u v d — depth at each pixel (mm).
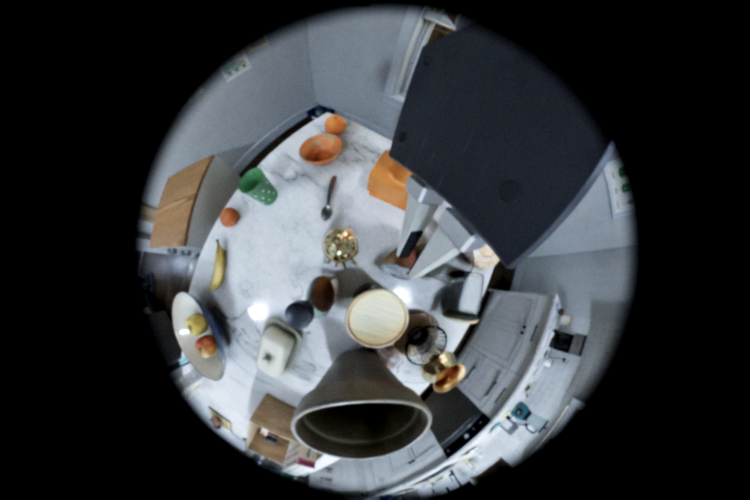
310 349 284
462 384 939
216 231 244
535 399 420
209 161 316
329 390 128
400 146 69
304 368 270
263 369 192
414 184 79
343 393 122
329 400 108
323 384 154
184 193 252
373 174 297
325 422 140
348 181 360
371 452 98
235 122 527
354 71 665
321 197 338
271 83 490
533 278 1369
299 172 329
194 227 320
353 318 204
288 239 307
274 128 1011
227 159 728
